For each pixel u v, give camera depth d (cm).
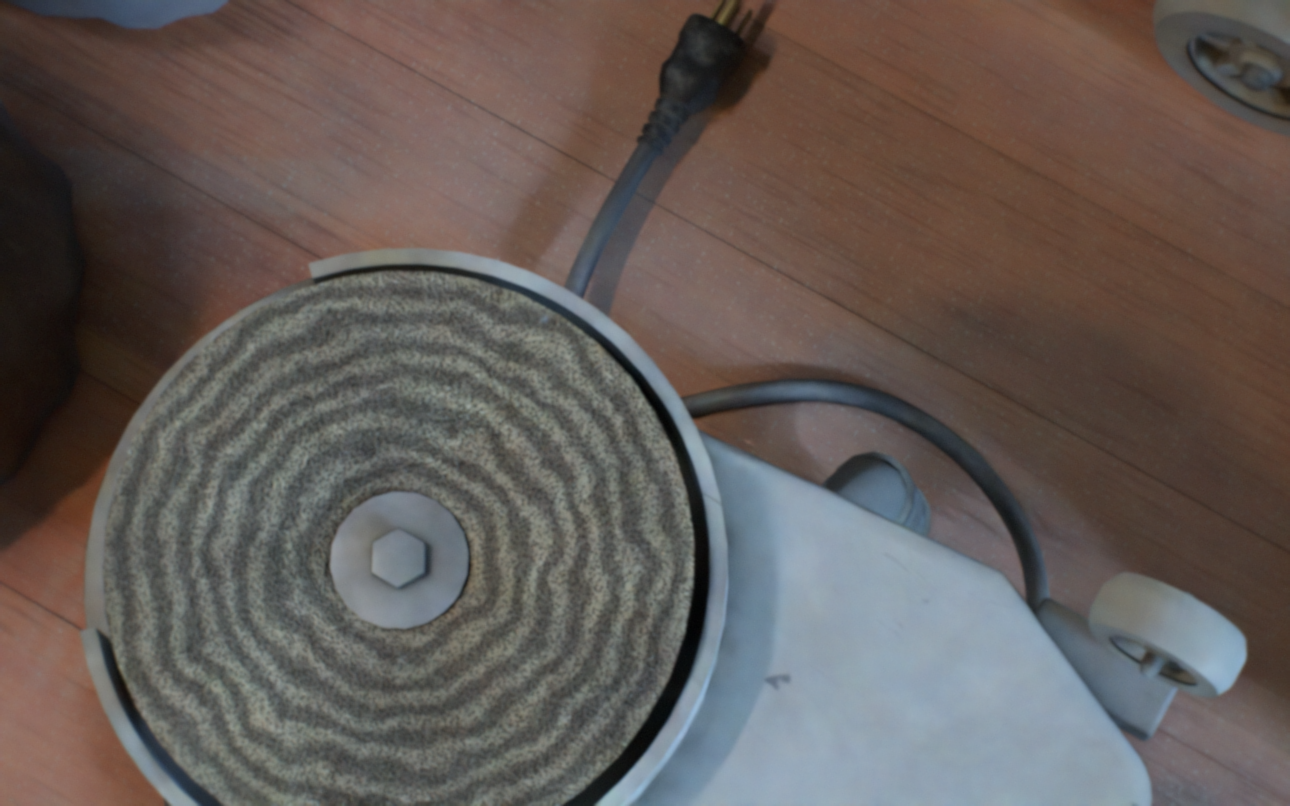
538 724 84.7
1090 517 116.6
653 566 85.7
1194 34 114.9
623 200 118.1
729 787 87.5
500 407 86.9
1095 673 89.6
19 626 116.2
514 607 85.5
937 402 117.8
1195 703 114.9
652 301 118.9
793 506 89.5
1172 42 116.7
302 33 121.8
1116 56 121.1
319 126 120.8
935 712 88.0
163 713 84.9
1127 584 85.8
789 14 121.7
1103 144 120.2
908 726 87.9
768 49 121.4
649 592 85.5
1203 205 119.5
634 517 86.1
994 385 117.9
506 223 119.8
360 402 87.0
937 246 119.3
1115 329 118.4
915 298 118.8
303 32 121.8
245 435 86.8
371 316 87.6
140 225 120.0
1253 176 119.8
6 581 116.6
